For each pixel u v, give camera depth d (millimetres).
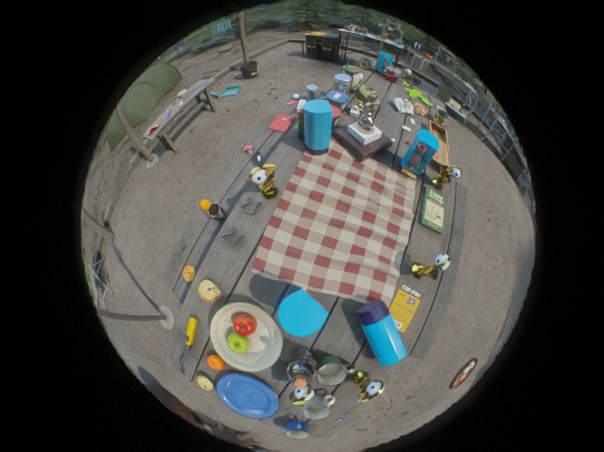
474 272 1316
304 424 399
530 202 1726
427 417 725
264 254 622
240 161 1103
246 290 586
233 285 592
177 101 1409
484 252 1373
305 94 1323
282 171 718
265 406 438
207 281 560
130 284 1240
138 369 847
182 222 1446
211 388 433
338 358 505
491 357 860
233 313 541
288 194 687
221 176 1071
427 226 645
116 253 1326
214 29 889
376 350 463
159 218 1457
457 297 1255
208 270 602
